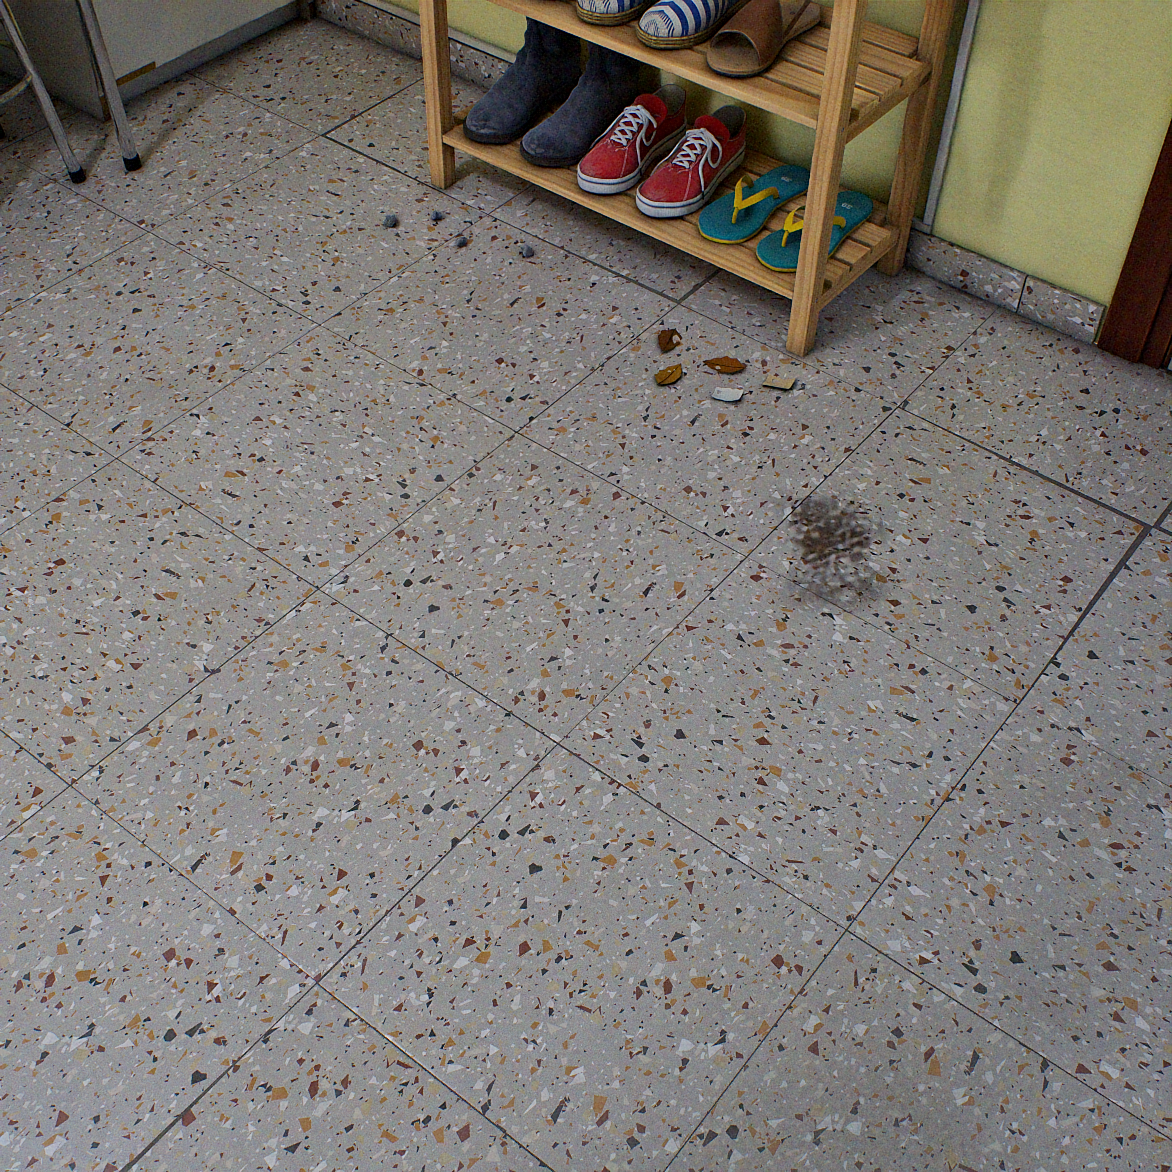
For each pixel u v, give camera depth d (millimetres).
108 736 1777
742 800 1729
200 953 1583
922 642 1900
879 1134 1462
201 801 1716
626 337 2321
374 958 1583
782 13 2205
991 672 1868
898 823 1711
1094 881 1663
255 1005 1544
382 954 1586
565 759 1765
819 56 2150
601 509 2057
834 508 2066
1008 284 2356
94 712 1801
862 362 2288
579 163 2408
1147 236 2160
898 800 1733
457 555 1992
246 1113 1465
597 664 1866
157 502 2052
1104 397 2240
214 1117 1462
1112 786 1752
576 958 1587
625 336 2323
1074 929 1621
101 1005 1541
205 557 1982
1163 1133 1468
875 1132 1463
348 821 1701
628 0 2190
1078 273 2279
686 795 1733
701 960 1588
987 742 1793
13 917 1609
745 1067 1507
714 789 1739
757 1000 1557
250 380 2234
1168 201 2109
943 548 2016
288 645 1879
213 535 2010
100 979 1561
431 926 1610
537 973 1574
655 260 2463
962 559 2003
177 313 2343
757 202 2370
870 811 1722
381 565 1977
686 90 2552
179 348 2284
